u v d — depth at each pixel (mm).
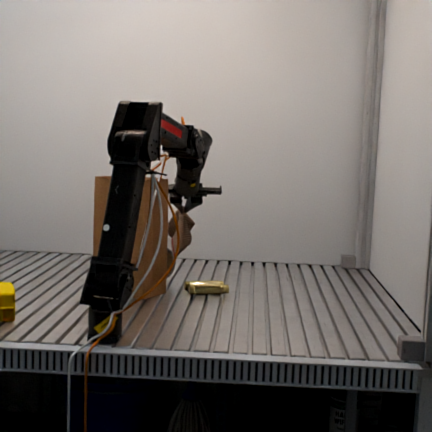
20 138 2171
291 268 2096
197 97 2130
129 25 2115
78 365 1256
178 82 2128
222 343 1319
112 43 2124
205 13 2100
